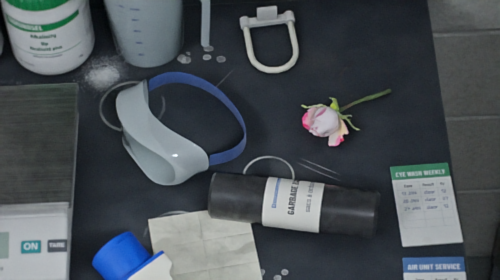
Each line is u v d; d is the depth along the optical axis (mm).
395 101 1882
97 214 1780
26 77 1930
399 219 1757
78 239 1756
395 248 1732
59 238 1708
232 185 1724
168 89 1908
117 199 1793
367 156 1824
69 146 1763
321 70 1921
